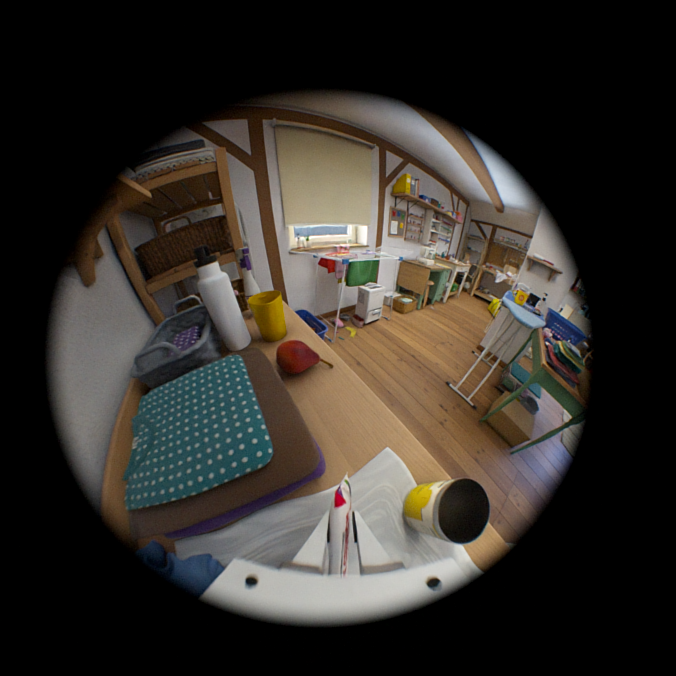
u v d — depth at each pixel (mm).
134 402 219
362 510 141
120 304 250
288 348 274
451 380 1260
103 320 185
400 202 1451
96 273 152
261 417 165
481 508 71
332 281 1869
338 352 1644
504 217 1441
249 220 1023
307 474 135
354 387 284
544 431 609
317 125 559
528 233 1211
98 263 153
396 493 150
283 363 279
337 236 1655
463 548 71
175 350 224
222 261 441
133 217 261
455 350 1564
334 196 1150
